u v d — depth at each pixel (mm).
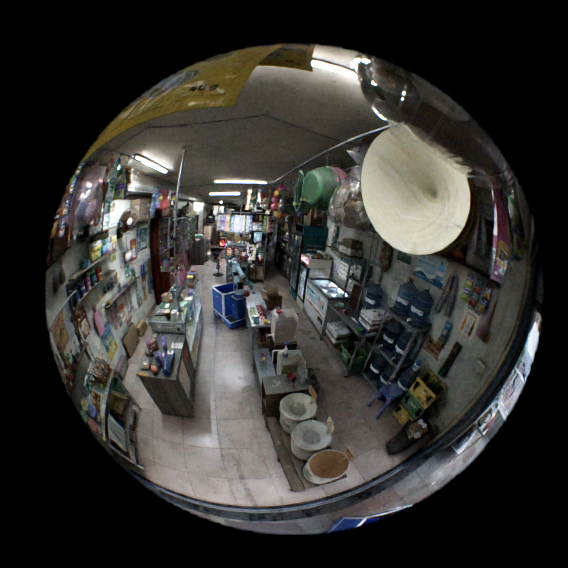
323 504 705
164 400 1485
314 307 3950
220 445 1426
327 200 996
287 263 6752
